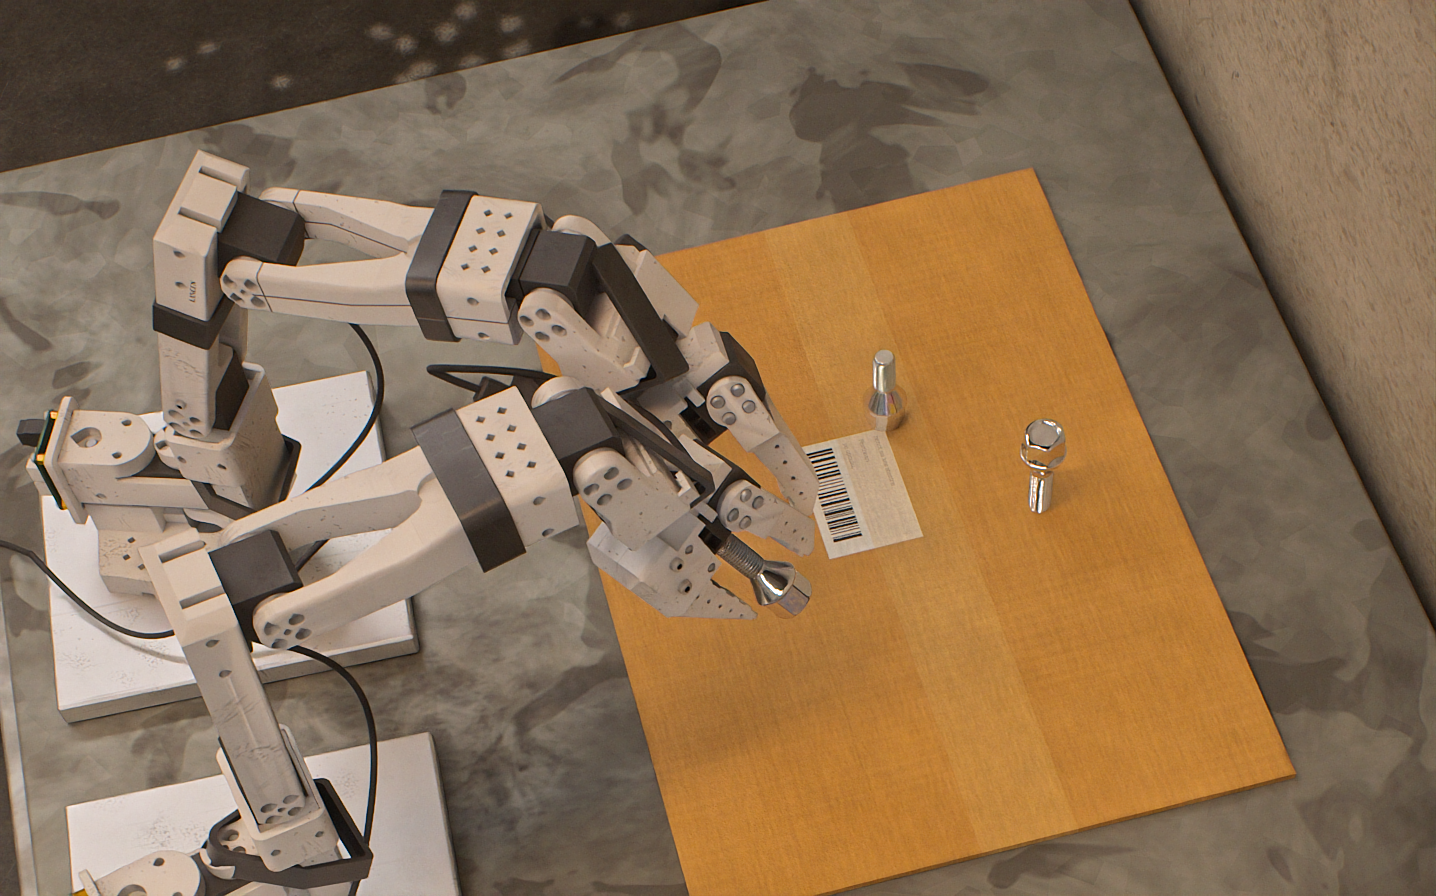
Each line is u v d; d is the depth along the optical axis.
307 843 1.002
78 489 1.157
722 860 1.106
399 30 2.662
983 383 1.234
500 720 1.158
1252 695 1.130
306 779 0.999
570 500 0.887
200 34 2.680
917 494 1.202
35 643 1.199
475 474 0.878
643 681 1.158
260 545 0.886
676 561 0.955
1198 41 1.301
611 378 0.962
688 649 1.165
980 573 1.176
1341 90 1.121
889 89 1.347
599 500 0.902
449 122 1.358
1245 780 1.108
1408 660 1.139
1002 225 1.286
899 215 1.294
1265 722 1.123
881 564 1.182
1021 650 1.152
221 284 0.978
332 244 1.318
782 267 1.282
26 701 1.182
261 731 0.924
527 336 1.276
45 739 1.171
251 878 1.028
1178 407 1.223
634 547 0.931
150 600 1.188
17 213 1.345
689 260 1.289
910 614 1.167
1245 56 1.235
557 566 1.201
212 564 0.872
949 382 1.236
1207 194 1.292
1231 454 1.206
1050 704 1.136
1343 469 1.197
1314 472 1.197
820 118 1.340
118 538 1.189
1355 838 1.094
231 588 0.876
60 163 1.362
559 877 1.113
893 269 1.276
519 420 0.890
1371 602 1.157
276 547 0.885
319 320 1.292
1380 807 1.101
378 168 1.344
